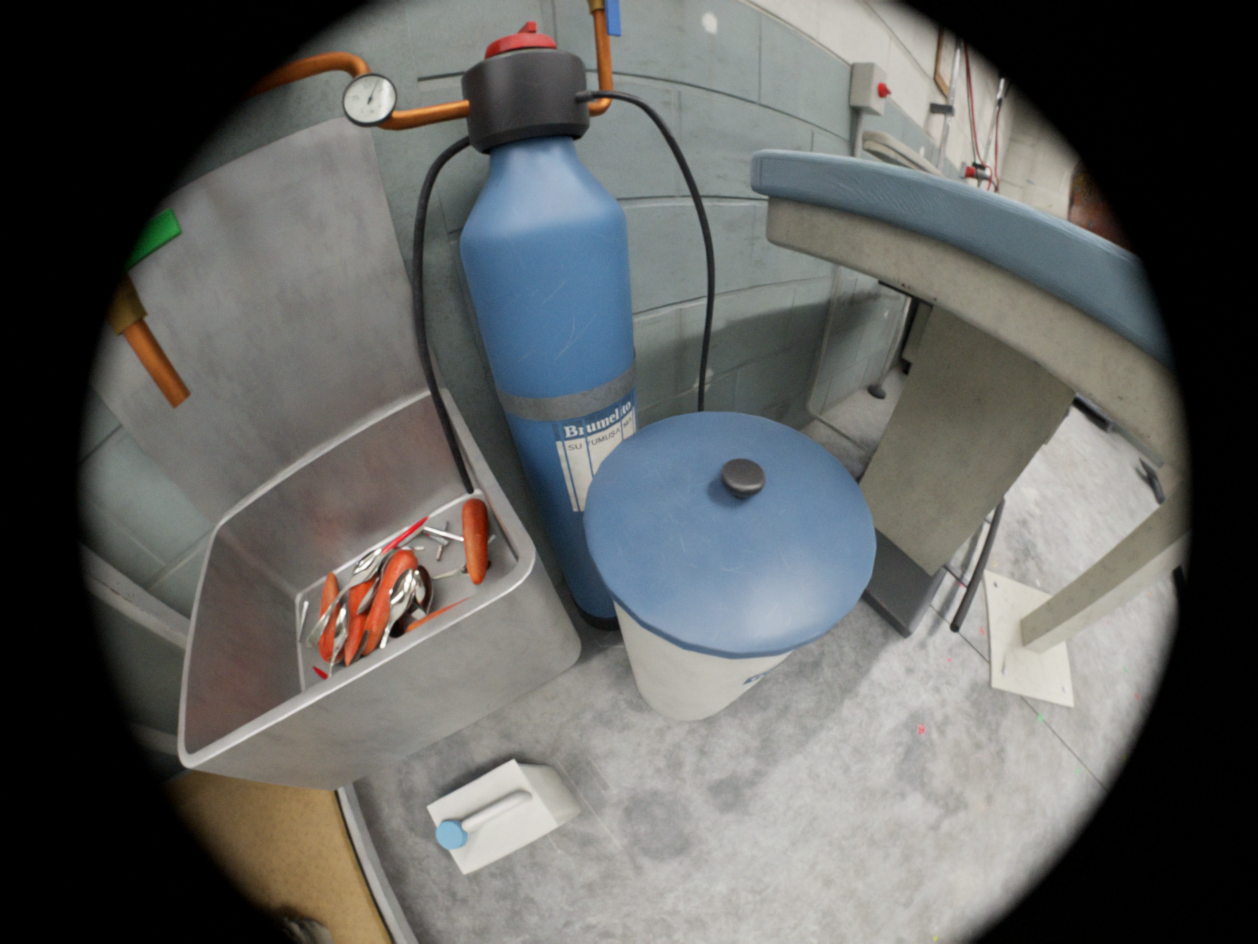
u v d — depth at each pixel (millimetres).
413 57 156
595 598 708
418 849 455
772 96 377
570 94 180
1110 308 91
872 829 449
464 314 407
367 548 478
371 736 231
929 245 204
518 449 463
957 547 676
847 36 302
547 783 498
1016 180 1213
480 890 413
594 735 666
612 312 328
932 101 520
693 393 792
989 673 610
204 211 122
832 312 895
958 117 628
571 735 666
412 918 338
